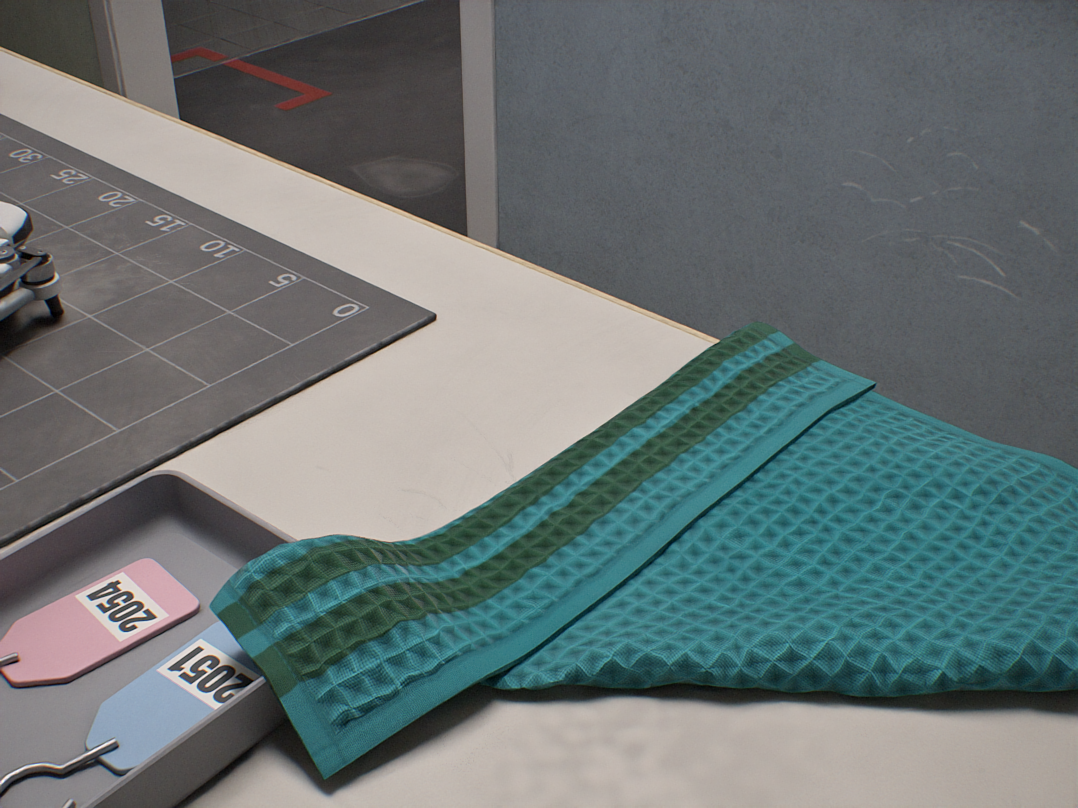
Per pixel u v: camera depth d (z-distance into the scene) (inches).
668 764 17.56
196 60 148.81
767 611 19.27
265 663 17.38
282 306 27.48
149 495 21.18
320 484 22.66
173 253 29.47
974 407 74.13
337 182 121.30
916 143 69.83
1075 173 64.82
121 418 24.05
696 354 26.20
